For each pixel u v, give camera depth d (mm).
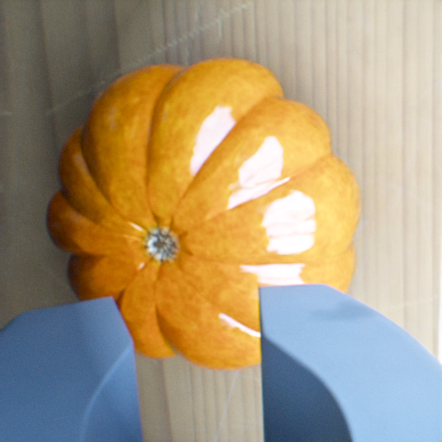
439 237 278
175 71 247
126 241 236
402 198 277
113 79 288
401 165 274
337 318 155
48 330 150
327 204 238
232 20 273
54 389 129
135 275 239
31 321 154
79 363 137
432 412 125
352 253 260
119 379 138
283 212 232
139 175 231
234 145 230
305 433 142
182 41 279
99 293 243
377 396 128
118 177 232
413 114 268
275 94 249
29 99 298
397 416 124
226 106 233
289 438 148
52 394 128
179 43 279
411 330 291
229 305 237
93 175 237
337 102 273
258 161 230
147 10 278
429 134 269
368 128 273
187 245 233
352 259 259
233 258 232
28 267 319
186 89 233
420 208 277
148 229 235
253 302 237
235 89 236
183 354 250
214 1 272
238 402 315
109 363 137
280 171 233
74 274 248
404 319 290
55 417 122
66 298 319
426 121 268
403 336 148
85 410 123
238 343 245
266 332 148
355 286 290
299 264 240
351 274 257
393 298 289
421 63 263
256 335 246
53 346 144
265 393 153
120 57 285
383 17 262
